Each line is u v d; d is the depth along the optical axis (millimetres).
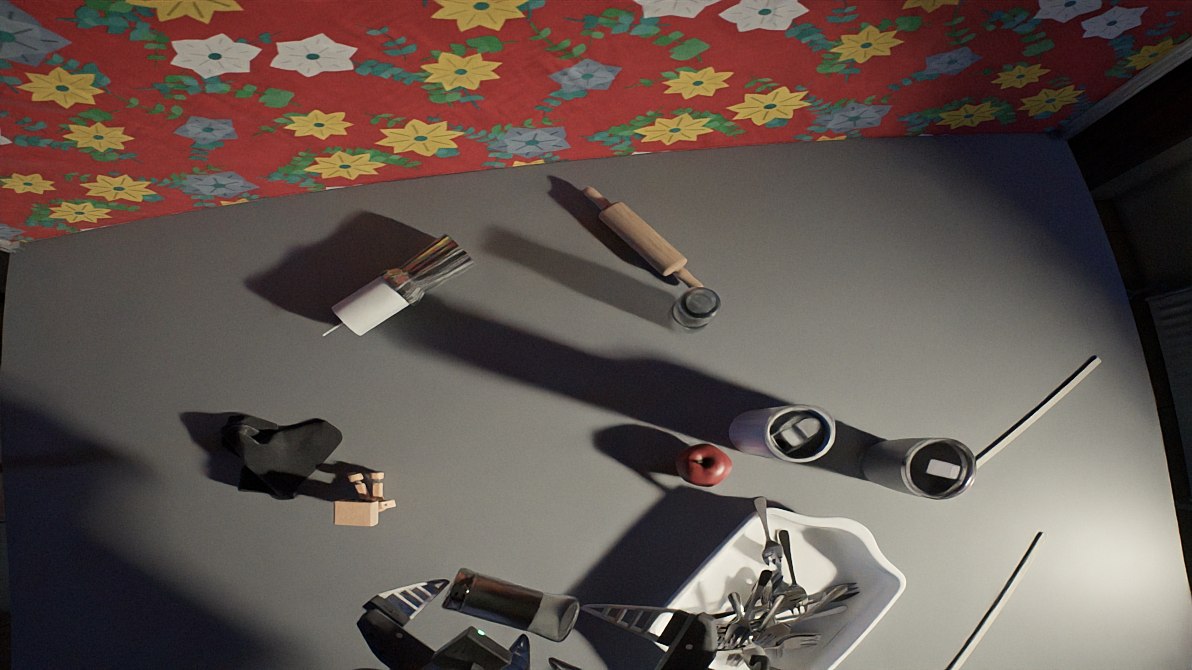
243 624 823
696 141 977
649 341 931
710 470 824
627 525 868
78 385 910
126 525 856
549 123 867
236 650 812
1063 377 916
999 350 927
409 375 918
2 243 936
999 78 813
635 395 912
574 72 739
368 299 877
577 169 996
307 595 838
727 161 1001
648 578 849
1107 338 931
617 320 938
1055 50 729
